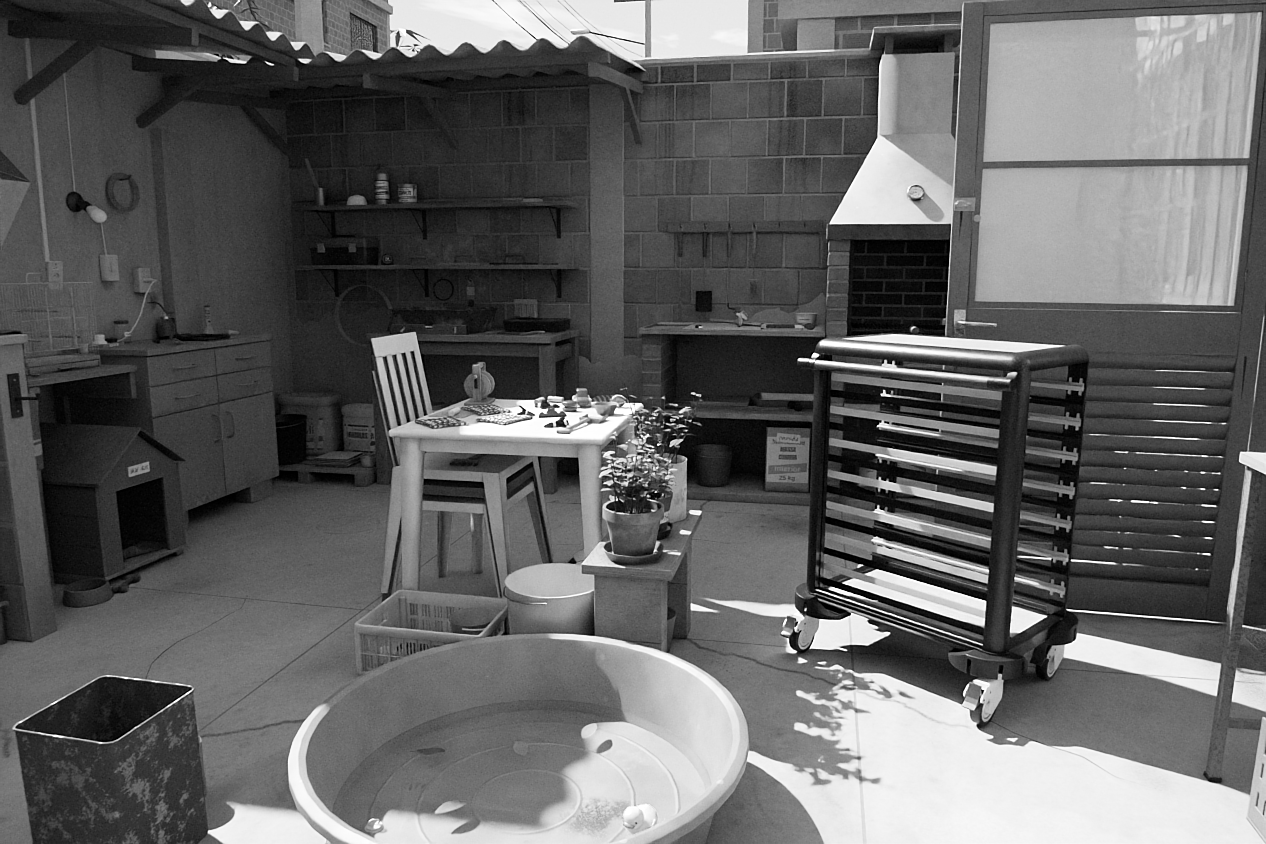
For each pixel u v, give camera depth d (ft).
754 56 15.289
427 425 9.199
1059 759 7.086
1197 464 9.561
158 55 14.063
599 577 7.867
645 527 7.756
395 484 9.679
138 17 11.616
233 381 14.090
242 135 16.249
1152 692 8.200
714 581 11.219
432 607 9.282
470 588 10.950
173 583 11.044
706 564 11.862
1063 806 6.456
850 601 8.694
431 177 16.876
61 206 12.364
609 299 16.550
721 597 10.674
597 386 16.880
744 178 15.694
